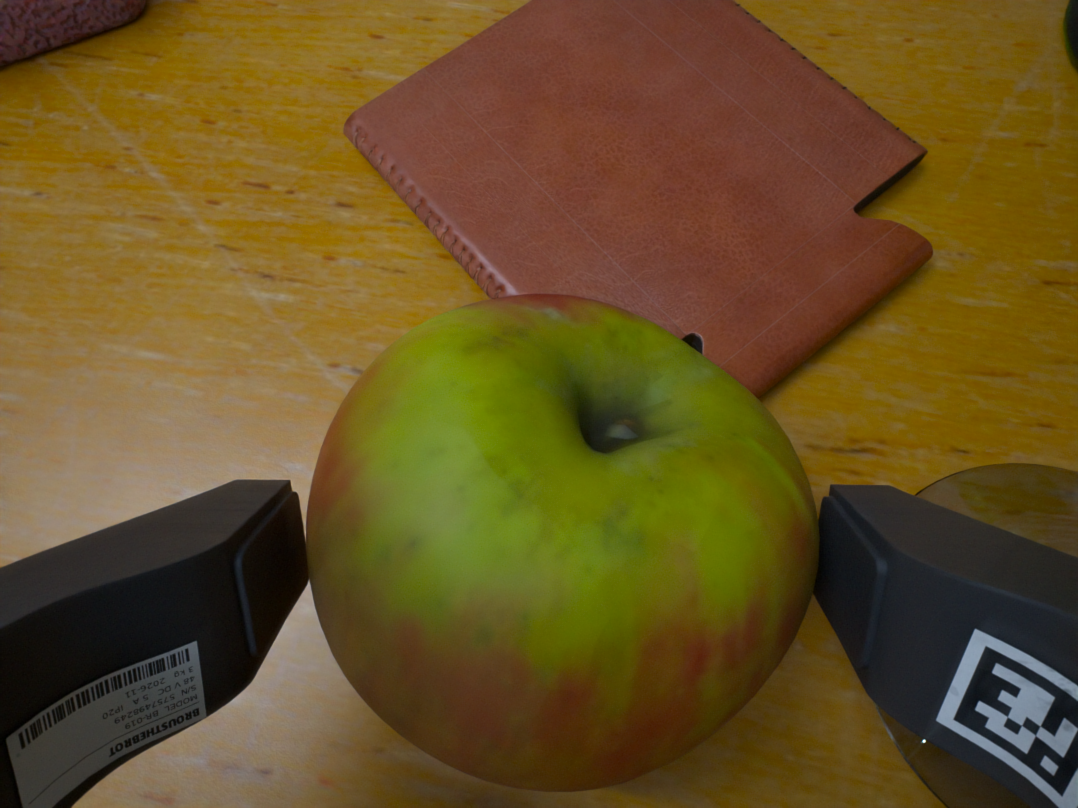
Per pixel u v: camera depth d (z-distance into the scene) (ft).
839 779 0.407
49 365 0.527
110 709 0.246
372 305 0.532
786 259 0.497
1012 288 0.512
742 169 0.527
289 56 0.626
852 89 0.584
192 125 0.603
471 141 0.548
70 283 0.552
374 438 0.270
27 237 0.569
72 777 0.238
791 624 0.279
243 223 0.564
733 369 0.470
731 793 0.406
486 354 0.283
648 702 0.247
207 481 0.488
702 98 0.552
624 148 0.539
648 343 0.331
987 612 0.233
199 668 0.265
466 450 0.256
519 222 0.519
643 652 0.240
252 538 0.283
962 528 0.273
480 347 0.286
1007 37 0.595
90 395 0.516
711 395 0.318
